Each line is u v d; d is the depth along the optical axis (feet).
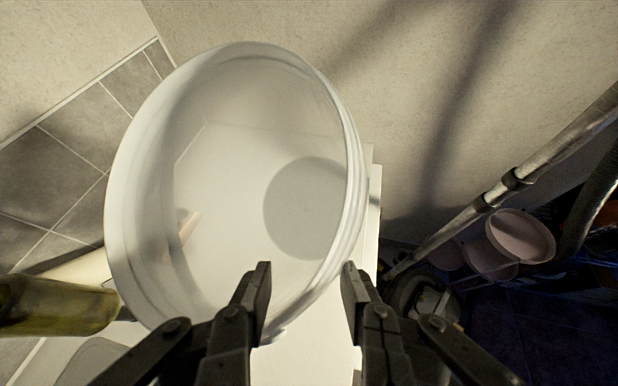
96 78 1.533
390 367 0.181
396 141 2.353
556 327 3.768
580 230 1.908
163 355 0.208
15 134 1.209
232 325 0.243
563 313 3.878
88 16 1.455
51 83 1.334
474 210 1.558
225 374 0.175
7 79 1.167
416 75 1.749
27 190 1.291
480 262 3.015
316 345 1.390
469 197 2.843
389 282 3.739
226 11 1.681
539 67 1.520
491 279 2.824
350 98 2.053
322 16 1.564
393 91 1.902
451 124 2.036
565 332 3.723
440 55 1.597
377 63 1.742
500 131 1.982
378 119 2.174
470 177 2.543
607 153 1.432
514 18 1.344
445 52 1.574
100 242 1.737
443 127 2.082
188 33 1.892
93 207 1.649
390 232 4.251
